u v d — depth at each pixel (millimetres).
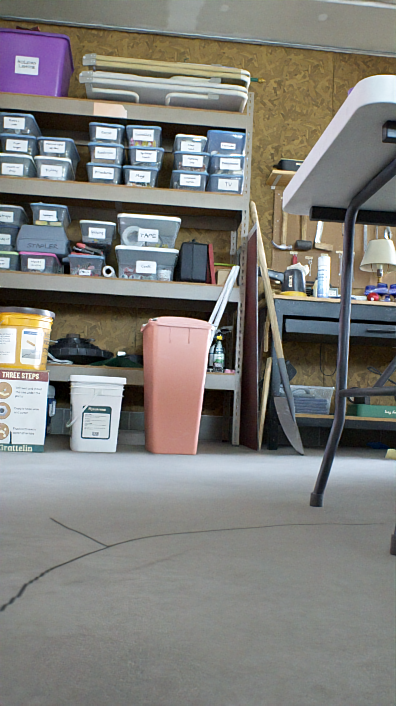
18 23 4260
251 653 581
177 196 3769
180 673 530
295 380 4242
